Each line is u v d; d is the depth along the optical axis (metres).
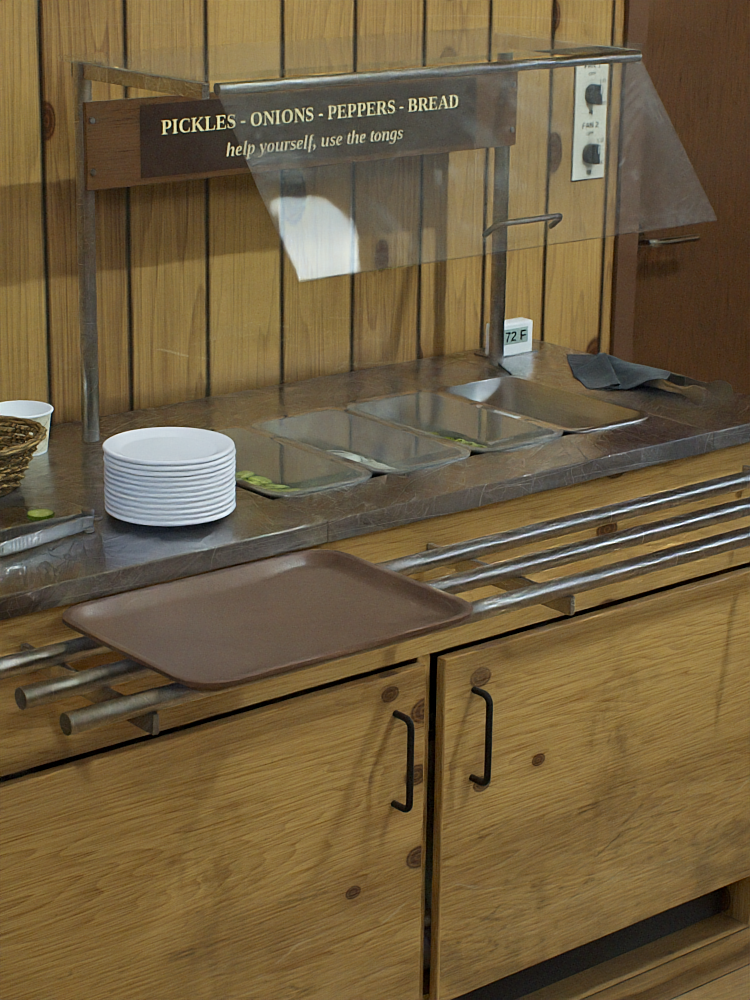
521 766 3.177
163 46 3.243
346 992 3.058
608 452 3.159
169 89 2.878
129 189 3.263
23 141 3.133
